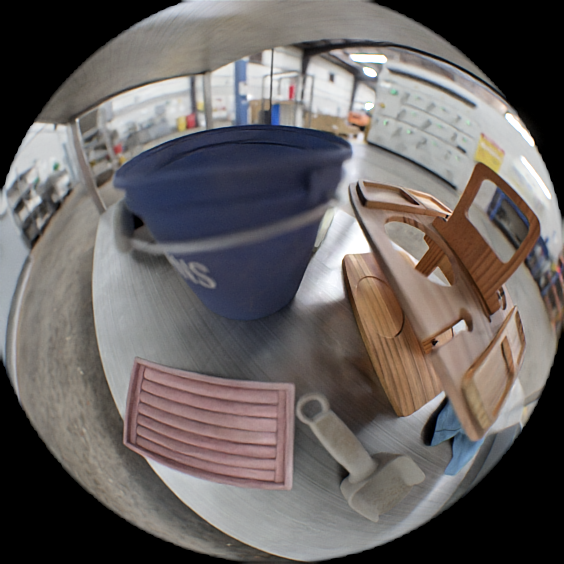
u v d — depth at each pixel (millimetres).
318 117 3001
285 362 227
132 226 112
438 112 1365
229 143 238
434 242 193
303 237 156
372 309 268
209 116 595
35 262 568
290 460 122
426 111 1565
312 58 6626
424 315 104
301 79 1805
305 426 171
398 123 2253
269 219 115
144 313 257
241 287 177
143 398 153
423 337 99
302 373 218
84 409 197
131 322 242
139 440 111
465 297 113
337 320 269
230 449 132
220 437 142
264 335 251
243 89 2793
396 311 265
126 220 109
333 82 9561
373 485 92
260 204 95
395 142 2620
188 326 252
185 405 164
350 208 881
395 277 126
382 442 142
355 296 280
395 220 199
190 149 208
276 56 5621
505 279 78
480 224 1253
